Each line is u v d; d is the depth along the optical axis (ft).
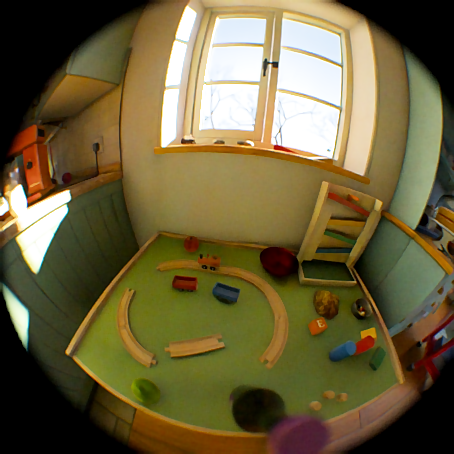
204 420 0.348
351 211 1.435
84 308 1.026
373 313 1.101
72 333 0.645
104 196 1.462
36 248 0.405
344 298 1.372
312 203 1.774
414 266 0.911
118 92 0.948
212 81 1.506
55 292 0.590
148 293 1.238
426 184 0.757
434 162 0.534
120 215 1.897
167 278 1.472
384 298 1.318
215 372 0.716
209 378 0.664
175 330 0.973
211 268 1.632
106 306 0.925
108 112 1.104
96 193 1.296
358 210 1.315
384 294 1.344
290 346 0.936
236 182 1.737
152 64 0.815
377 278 1.590
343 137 1.708
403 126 0.844
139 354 0.658
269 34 0.837
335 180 1.564
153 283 1.366
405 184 1.161
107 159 1.542
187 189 1.830
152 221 2.162
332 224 1.472
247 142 1.602
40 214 0.442
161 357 0.725
